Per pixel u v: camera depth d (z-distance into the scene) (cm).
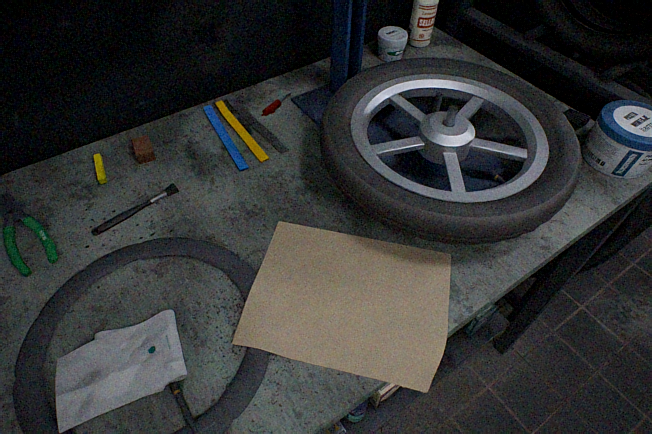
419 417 132.7
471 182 75.9
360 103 75.6
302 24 92.4
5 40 64.2
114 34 72.2
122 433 50.3
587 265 131.4
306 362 55.8
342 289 62.7
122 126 83.7
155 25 75.0
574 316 155.3
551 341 149.1
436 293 62.6
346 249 67.2
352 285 63.1
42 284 62.5
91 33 70.1
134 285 62.6
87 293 61.7
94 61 73.1
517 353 146.3
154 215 70.9
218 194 74.1
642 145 71.8
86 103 76.9
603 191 76.2
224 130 83.9
